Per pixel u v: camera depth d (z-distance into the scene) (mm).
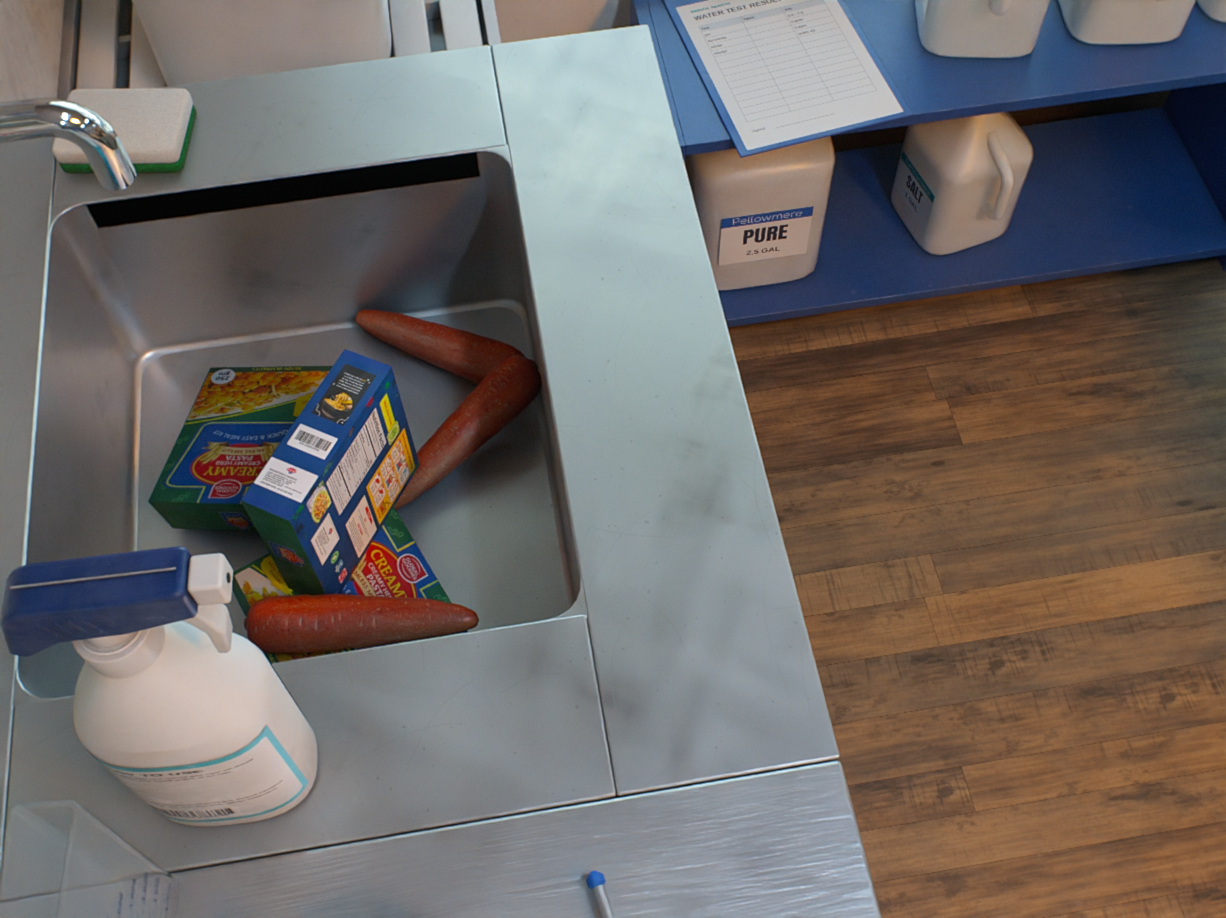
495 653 749
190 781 630
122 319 1038
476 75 993
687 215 917
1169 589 1743
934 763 1627
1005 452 1858
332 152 955
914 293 1935
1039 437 1870
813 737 719
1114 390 1909
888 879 1556
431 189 980
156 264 1000
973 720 1655
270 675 628
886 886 1551
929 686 1680
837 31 1685
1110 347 1949
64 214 933
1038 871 1557
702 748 717
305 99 983
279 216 978
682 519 791
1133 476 1834
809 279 1951
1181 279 2012
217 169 948
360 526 917
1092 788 1607
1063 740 1639
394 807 704
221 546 990
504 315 1098
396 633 885
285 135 964
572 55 1002
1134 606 1732
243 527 966
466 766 715
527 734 724
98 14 1516
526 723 727
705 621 757
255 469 953
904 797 1606
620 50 1004
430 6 1538
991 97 1624
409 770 714
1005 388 1915
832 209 2021
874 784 1615
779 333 1974
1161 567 1760
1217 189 2001
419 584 929
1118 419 1883
